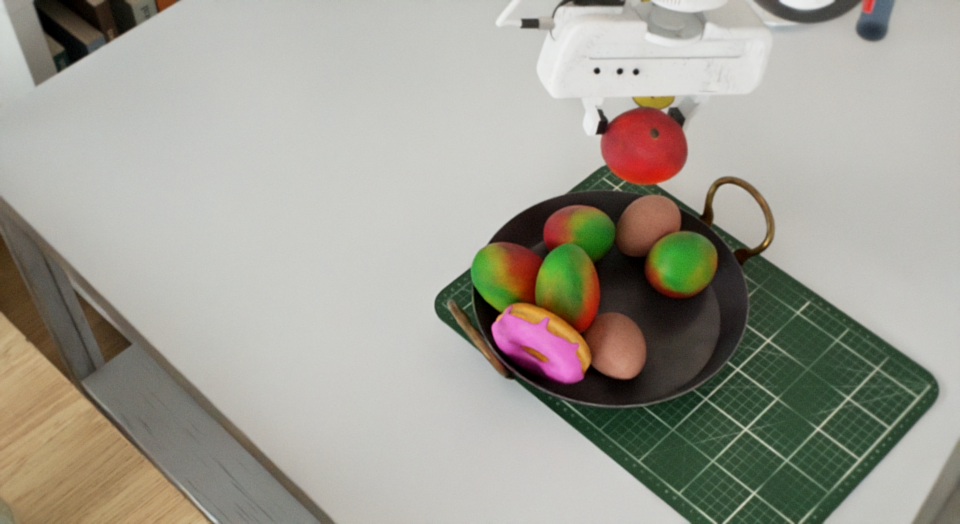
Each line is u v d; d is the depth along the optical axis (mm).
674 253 1237
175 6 1629
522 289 1251
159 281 1358
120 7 1813
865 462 1185
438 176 1430
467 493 1189
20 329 2220
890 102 1470
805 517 1154
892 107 1465
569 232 1269
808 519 1153
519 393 1252
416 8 1604
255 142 1475
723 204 1386
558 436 1221
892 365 1248
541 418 1234
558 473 1197
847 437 1202
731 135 1448
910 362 1249
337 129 1481
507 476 1198
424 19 1591
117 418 1817
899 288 1308
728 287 1294
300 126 1487
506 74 1524
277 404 1258
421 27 1582
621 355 1206
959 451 444
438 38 1568
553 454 1210
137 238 1395
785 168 1414
